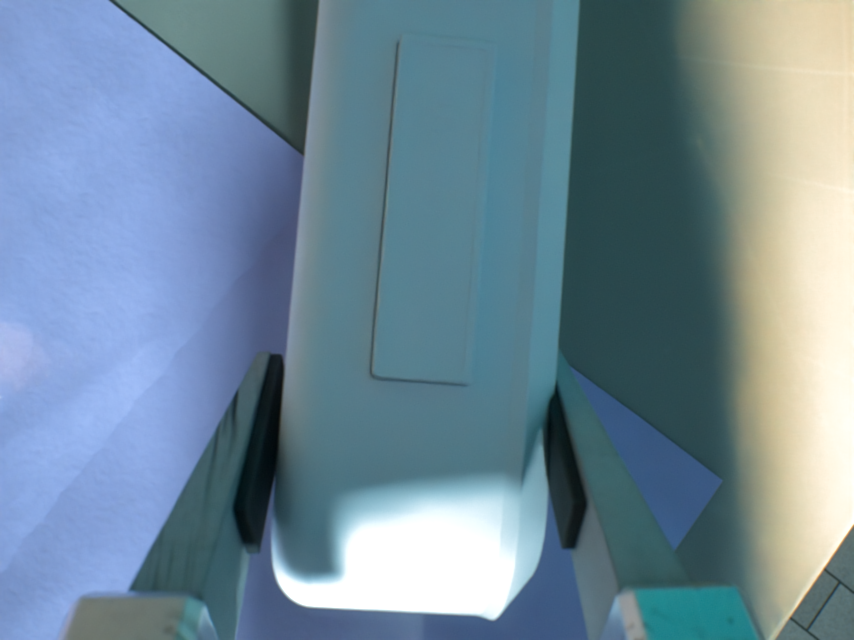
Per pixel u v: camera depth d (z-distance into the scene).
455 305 0.096
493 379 0.098
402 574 0.097
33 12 0.177
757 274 0.190
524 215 0.099
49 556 0.170
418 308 0.095
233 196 0.178
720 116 0.192
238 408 0.099
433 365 0.095
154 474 0.172
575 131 0.188
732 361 0.188
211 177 0.178
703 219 0.189
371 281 0.097
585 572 0.089
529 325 0.098
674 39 0.192
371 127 0.098
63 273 0.174
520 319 0.098
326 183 0.098
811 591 1.130
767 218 0.191
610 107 0.189
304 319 0.097
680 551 0.183
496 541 0.097
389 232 0.095
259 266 0.178
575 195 0.187
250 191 0.179
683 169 0.190
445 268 0.096
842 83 0.195
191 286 0.176
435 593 0.100
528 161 0.100
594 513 0.084
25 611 0.168
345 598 0.101
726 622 0.068
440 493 0.096
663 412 0.185
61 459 0.171
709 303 0.188
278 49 0.183
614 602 0.073
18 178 0.175
